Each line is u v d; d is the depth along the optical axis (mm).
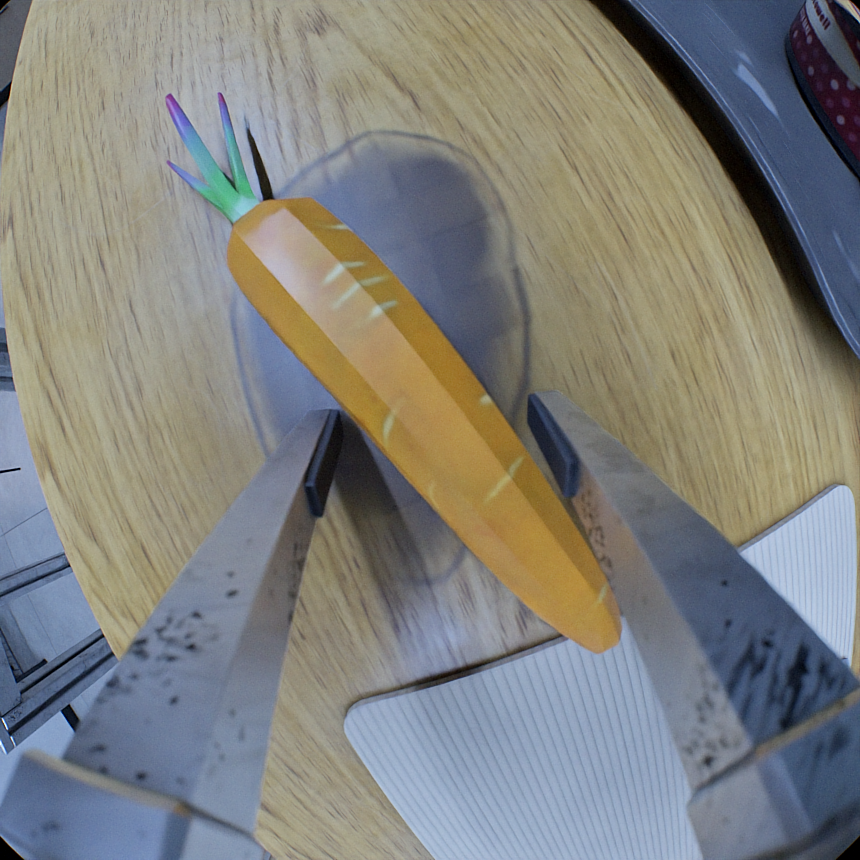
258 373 110
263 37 107
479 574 112
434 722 110
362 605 112
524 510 82
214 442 111
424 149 108
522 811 112
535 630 112
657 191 108
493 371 109
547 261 109
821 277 87
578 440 80
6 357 284
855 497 110
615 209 108
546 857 113
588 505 71
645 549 51
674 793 111
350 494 111
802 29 80
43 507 1084
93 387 111
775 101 102
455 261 109
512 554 82
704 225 108
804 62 88
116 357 111
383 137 108
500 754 111
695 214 108
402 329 82
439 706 110
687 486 110
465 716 110
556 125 107
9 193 109
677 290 109
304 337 83
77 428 112
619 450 75
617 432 110
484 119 107
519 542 82
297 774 115
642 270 109
